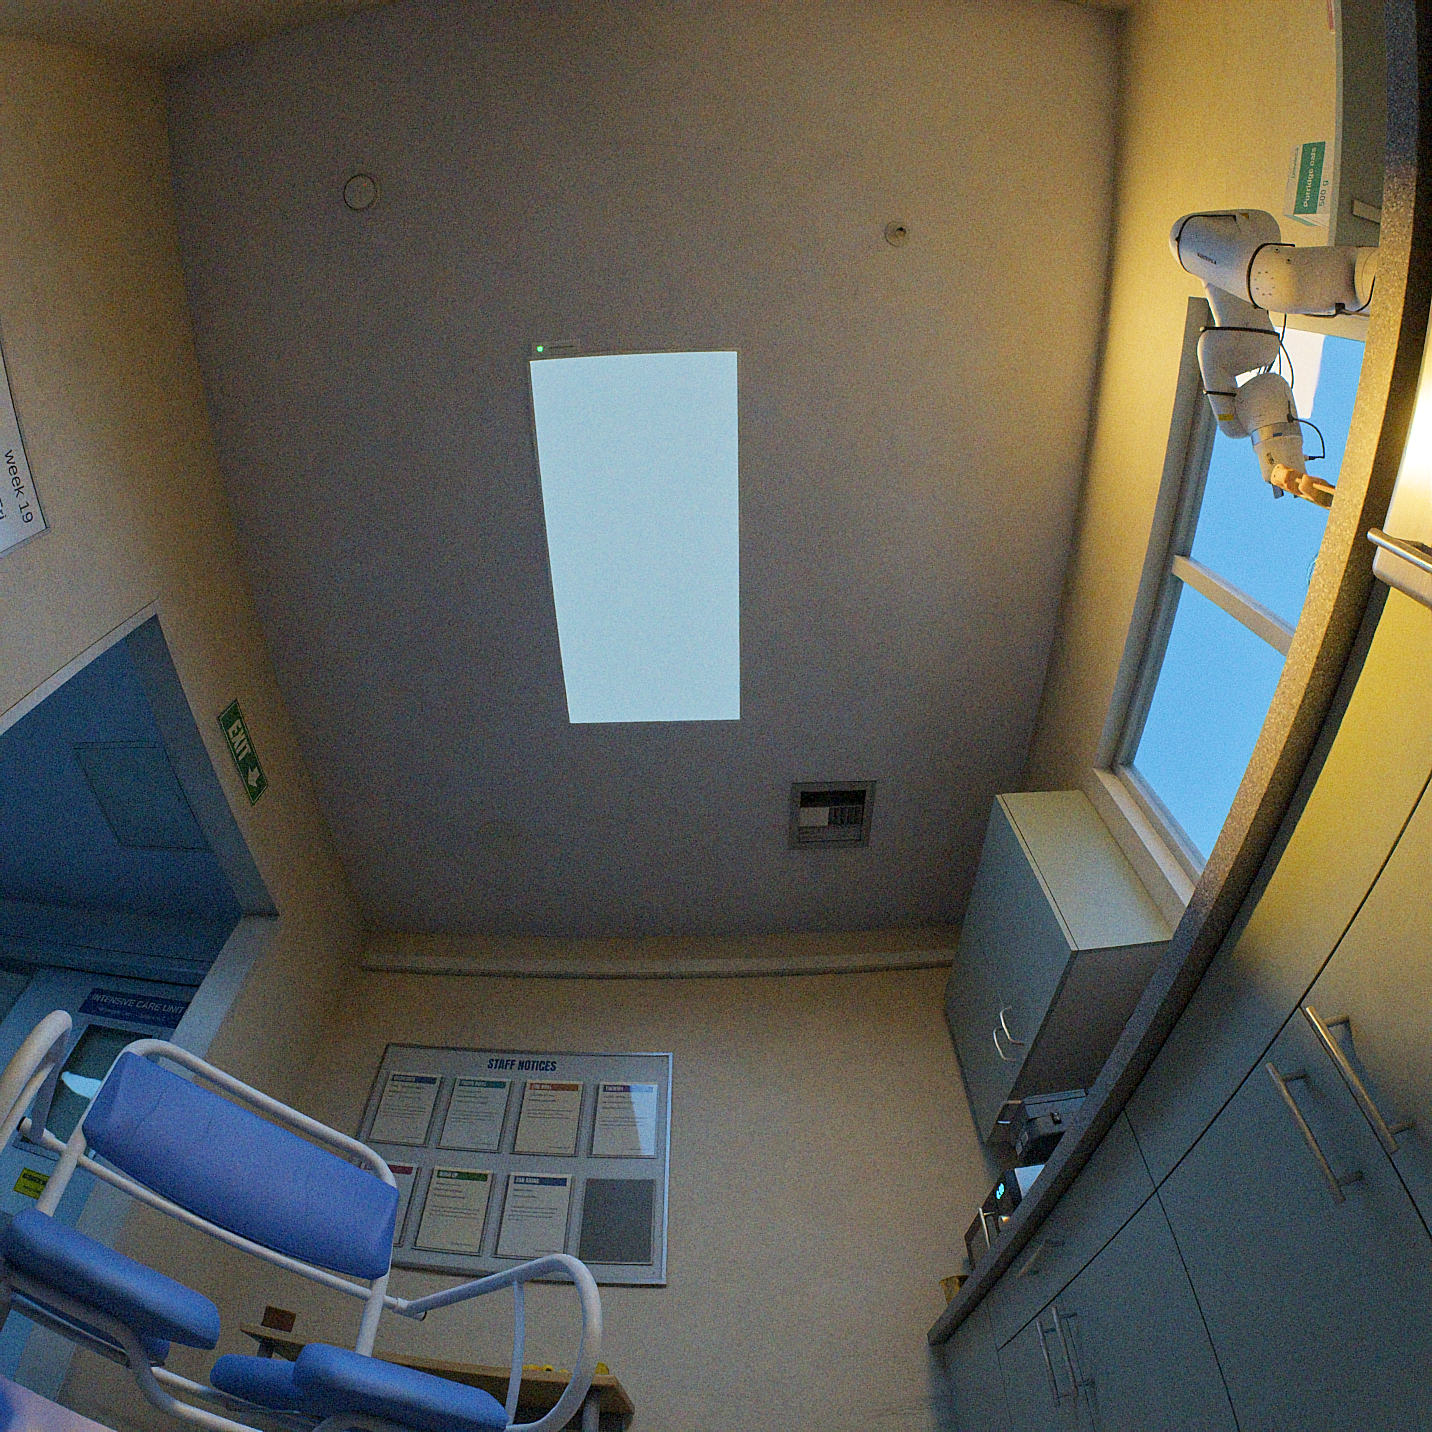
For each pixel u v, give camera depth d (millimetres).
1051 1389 974
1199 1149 779
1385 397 464
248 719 2330
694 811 2846
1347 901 582
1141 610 1936
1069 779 2379
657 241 1837
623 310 1935
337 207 1730
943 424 2108
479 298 1900
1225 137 1201
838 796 3005
